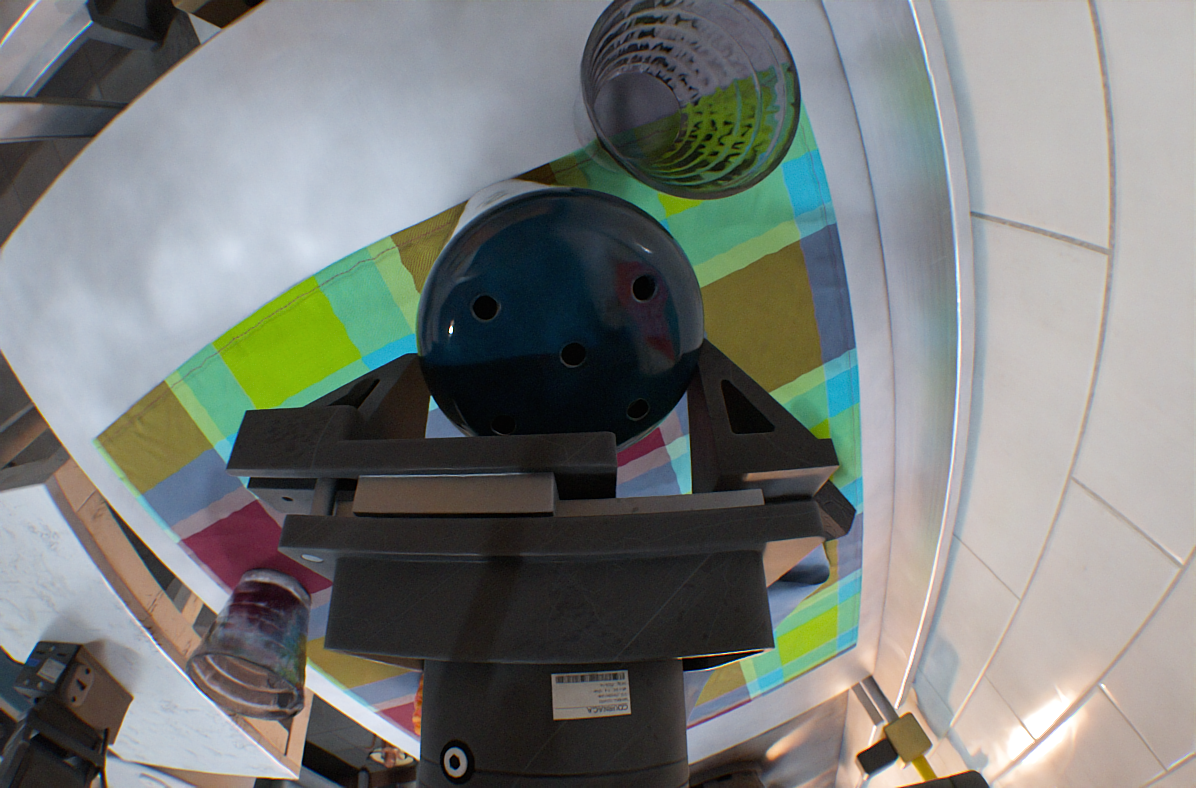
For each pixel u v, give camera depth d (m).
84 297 0.206
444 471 0.093
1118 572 0.172
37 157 0.691
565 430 0.131
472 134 0.219
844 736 0.776
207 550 0.297
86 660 0.306
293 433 0.099
